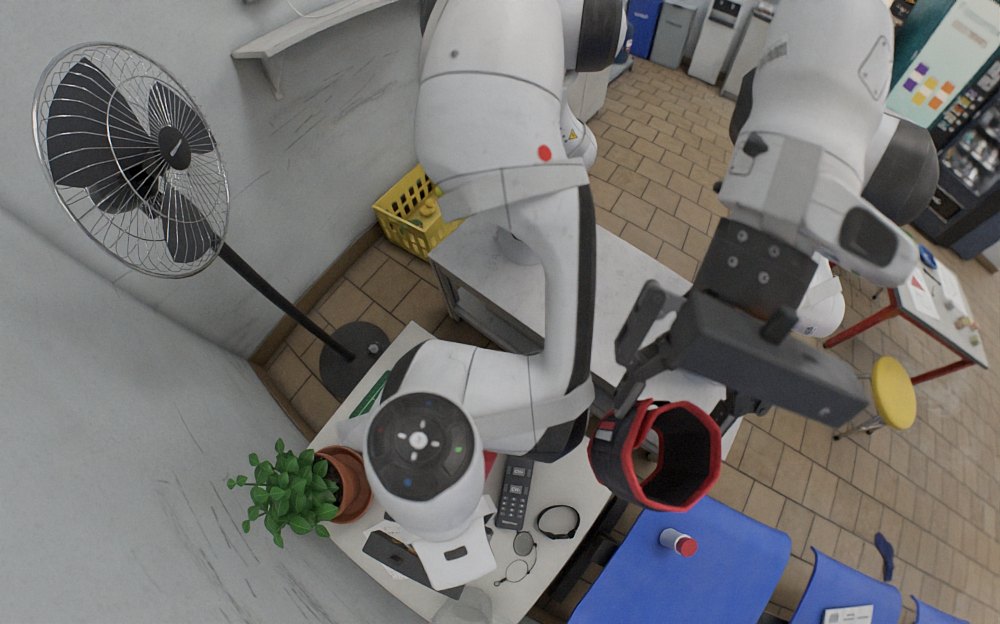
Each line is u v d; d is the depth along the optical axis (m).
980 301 1.081
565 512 0.464
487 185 0.194
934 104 0.893
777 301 0.138
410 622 0.394
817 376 0.100
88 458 0.183
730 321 0.119
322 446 0.523
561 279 0.222
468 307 1.103
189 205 0.398
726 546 0.459
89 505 0.146
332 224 1.177
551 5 0.170
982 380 0.780
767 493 0.818
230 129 0.632
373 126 1.085
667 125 1.945
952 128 0.863
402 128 1.217
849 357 1.041
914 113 1.050
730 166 0.161
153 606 0.126
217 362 0.796
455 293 1.063
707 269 0.175
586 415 0.249
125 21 0.268
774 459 0.880
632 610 0.425
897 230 0.078
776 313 0.108
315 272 1.217
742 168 0.145
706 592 0.418
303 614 0.269
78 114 0.161
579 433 0.245
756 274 0.142
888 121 0.112
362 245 1.383
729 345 0.110
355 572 0.451
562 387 0.243
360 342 1.169
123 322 0.447
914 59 0.841
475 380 0.253
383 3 0.563
